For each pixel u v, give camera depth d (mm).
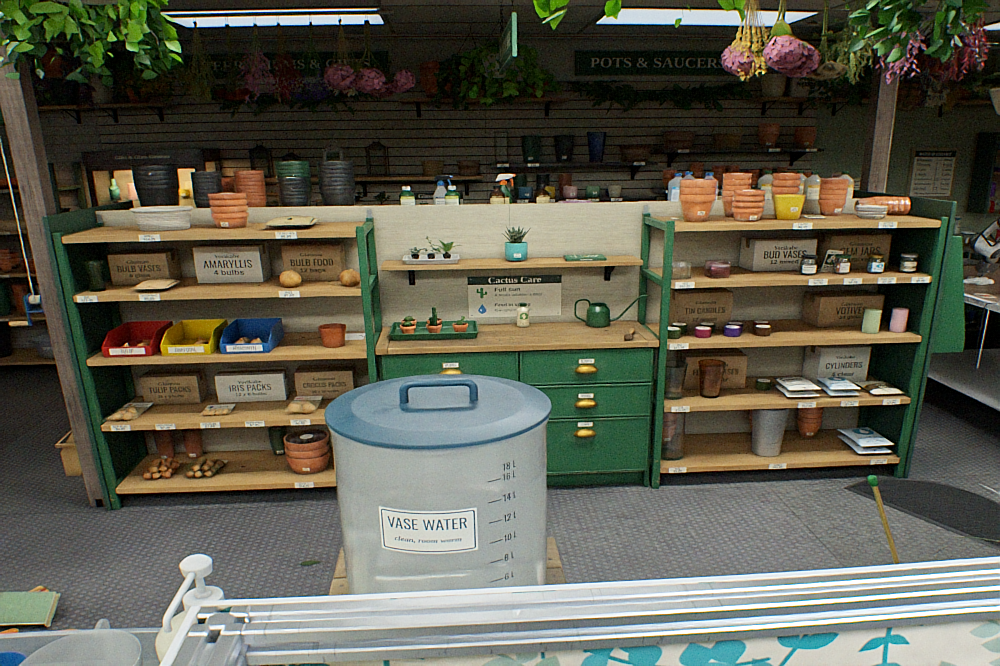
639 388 3456
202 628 436
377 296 3611
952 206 3260
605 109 5669
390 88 3874
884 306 3830
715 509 3426
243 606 458
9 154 5455
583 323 3718
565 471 3573
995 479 3677
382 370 3332
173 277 3404
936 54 2241
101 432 3323
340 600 465
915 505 3417
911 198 3558
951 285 3403
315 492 3631
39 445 4222
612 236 3635
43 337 5789
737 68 2817
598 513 3396
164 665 402
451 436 900
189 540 3186
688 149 5533
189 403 3601
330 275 3408
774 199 3372
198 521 3352
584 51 5516
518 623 445
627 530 3245
